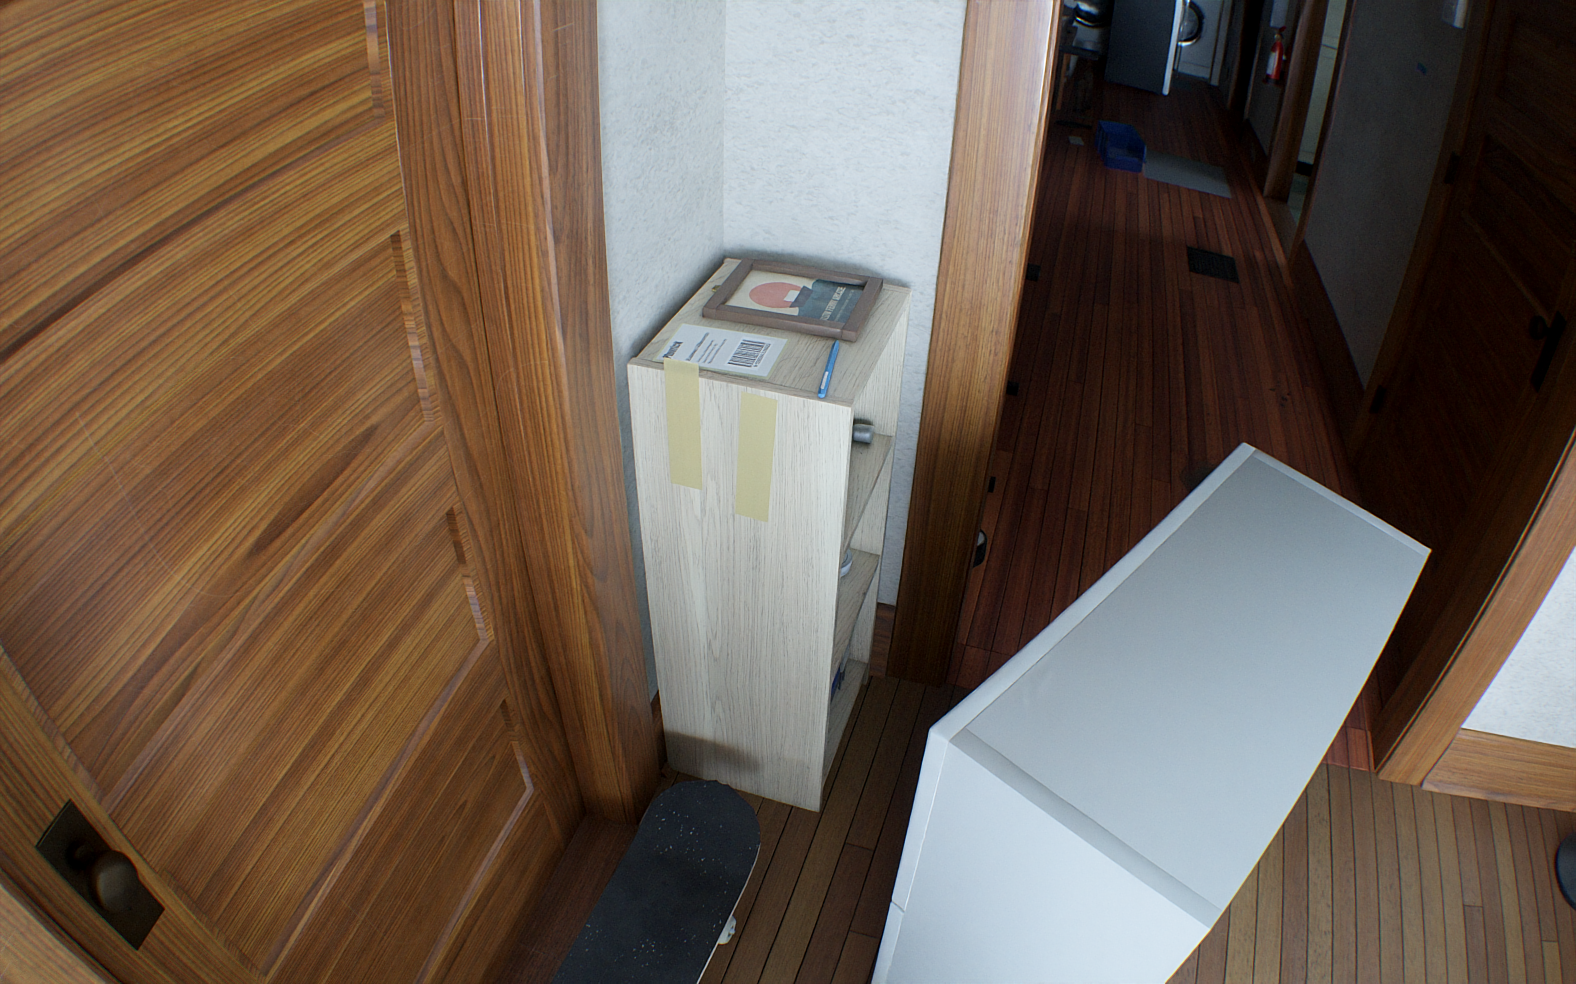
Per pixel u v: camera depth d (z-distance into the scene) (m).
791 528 1.303
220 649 0.713
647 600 1.541
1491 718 1.599
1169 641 1.038
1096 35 7.320
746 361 1.225
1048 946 0.952
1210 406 2.900
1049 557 2.297
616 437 1.244
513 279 0.999
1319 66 4.709
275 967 0.808
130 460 0.584
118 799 0.585
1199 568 1.138
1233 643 1.037
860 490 1.456
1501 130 1.750
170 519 0.640
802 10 1.241
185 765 0.669
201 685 0.687
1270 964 1.440
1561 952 1.353
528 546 1.241
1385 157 2.679
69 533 0.530
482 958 1.312
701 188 1.366
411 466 0.960
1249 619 1.069
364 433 0.887
